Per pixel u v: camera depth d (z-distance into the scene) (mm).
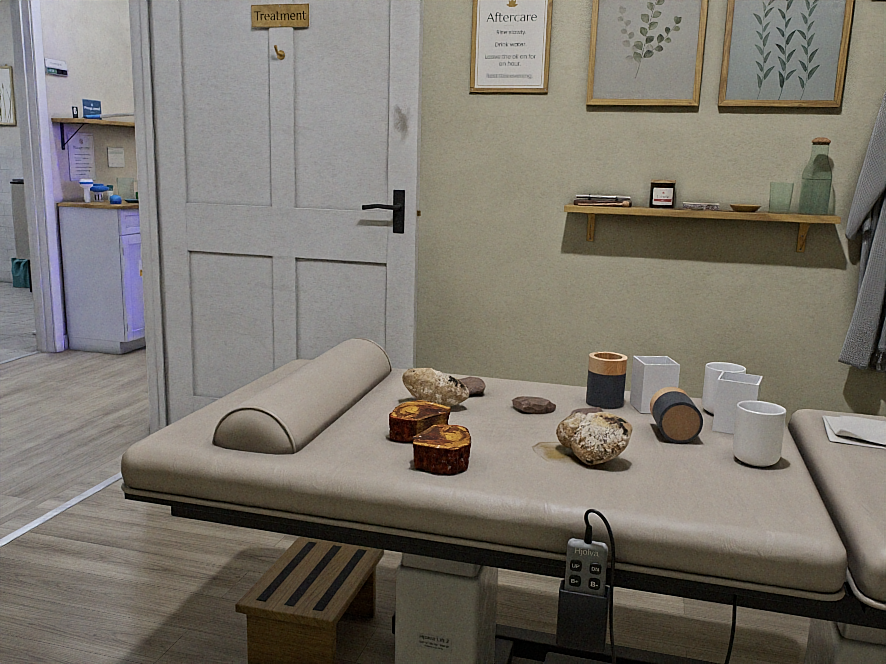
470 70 2767
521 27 2689
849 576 1160
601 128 2689
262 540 2496
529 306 2872
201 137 2943
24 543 2434
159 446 1393
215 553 2406
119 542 2457
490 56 2734
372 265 2862
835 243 2567
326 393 1550
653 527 1161
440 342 2989
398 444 1434
